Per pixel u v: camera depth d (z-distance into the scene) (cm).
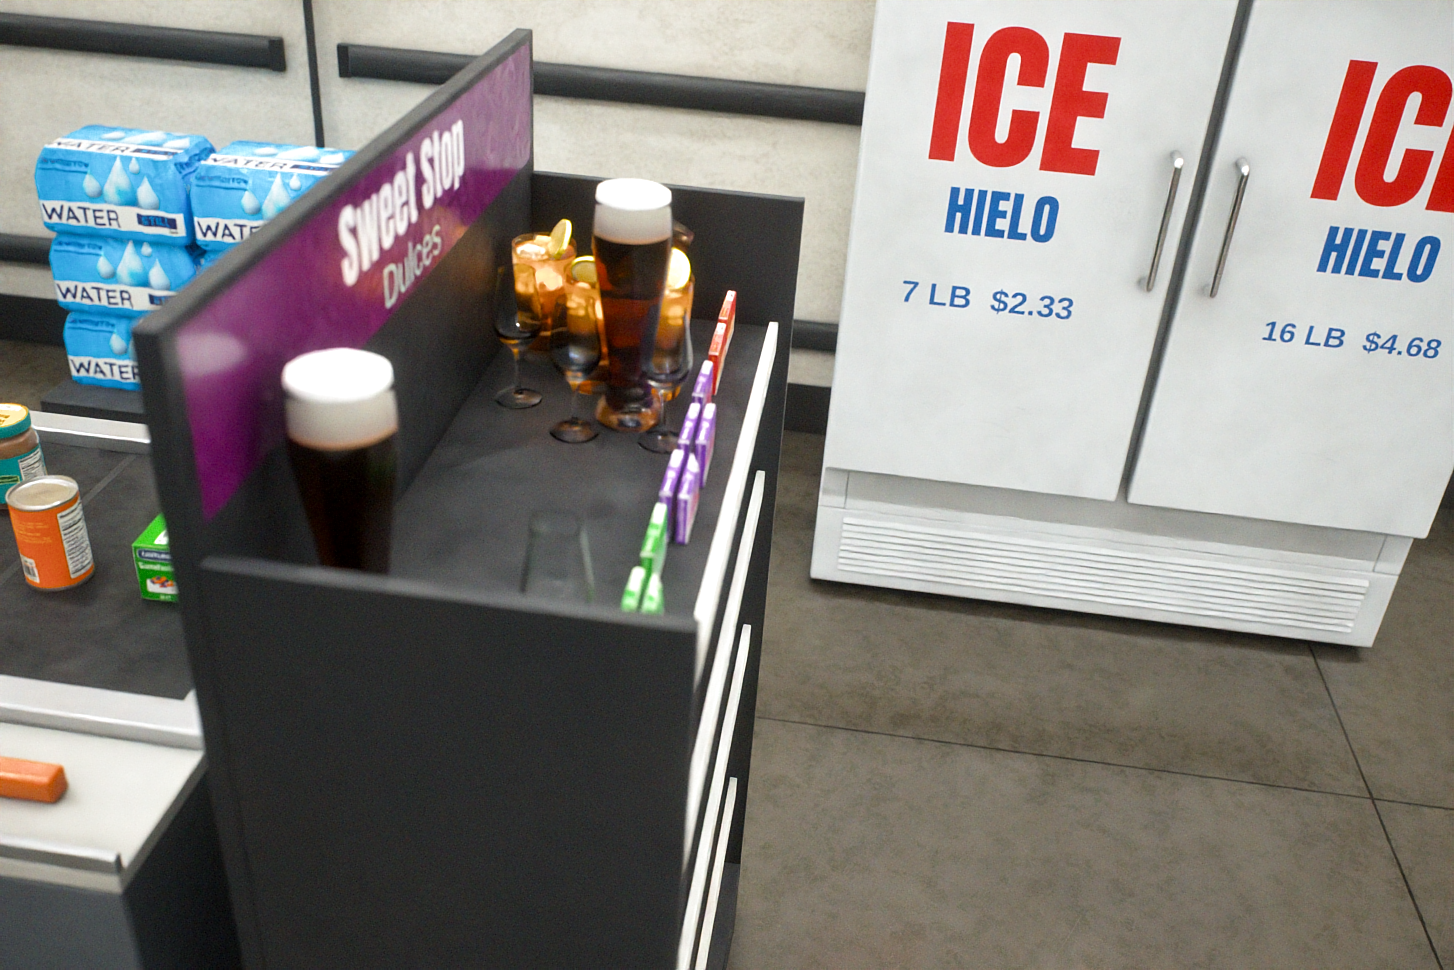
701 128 337.0
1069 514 292.7
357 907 103.8
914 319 267.9
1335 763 268.4
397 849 99.9
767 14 320.9
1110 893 234.7
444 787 96.0
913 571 304.8
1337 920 232.4
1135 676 289.1
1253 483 276.3
